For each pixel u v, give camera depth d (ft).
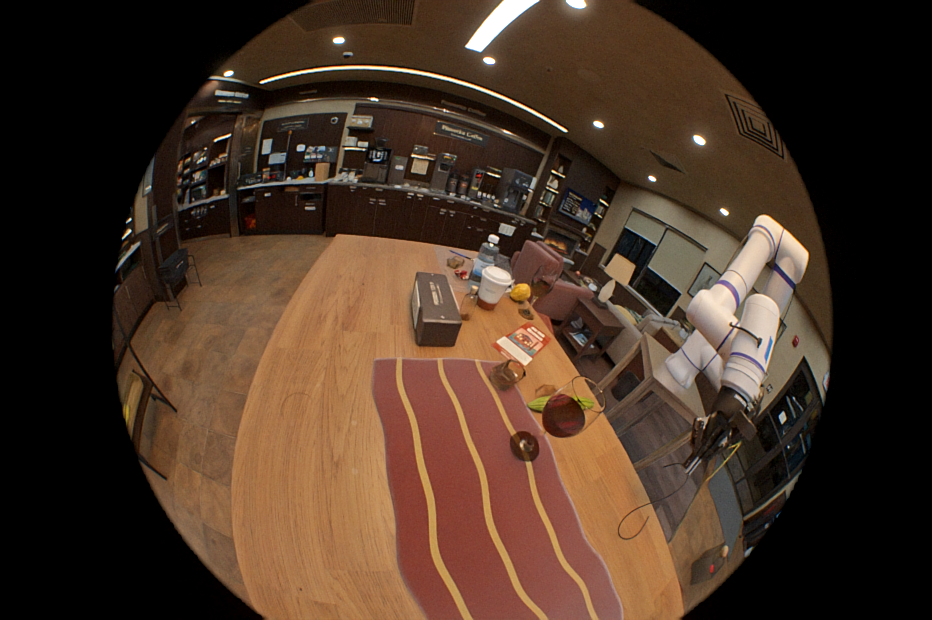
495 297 2.110
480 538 0.692
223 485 1.205
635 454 4.511
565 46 1.819
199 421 1.605
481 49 1.555
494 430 1.210
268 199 6.489
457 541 0.660
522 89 5.255
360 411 1.045
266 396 0.840
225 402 2.331
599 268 14.528
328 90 4.847
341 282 1.861
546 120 7.831
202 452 1.265
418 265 2.575
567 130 7.825
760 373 0.414
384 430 1.005
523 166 10.939
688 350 2.152
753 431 0.316
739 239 4.569
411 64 4.188
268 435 0.698
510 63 3.498
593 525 0.788
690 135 2.366
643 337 3.193
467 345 1.738
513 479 0.984
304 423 0.853
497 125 8.884
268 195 6.359
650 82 1.563
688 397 2.015
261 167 6.053
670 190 7.404
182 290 2.989
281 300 5.055
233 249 5.908
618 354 6.878
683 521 2.430
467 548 0.639
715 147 1.829
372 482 0.780
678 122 2.278
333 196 7.775
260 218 6.859
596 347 7.337
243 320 3.926
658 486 3.619
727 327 0.844
